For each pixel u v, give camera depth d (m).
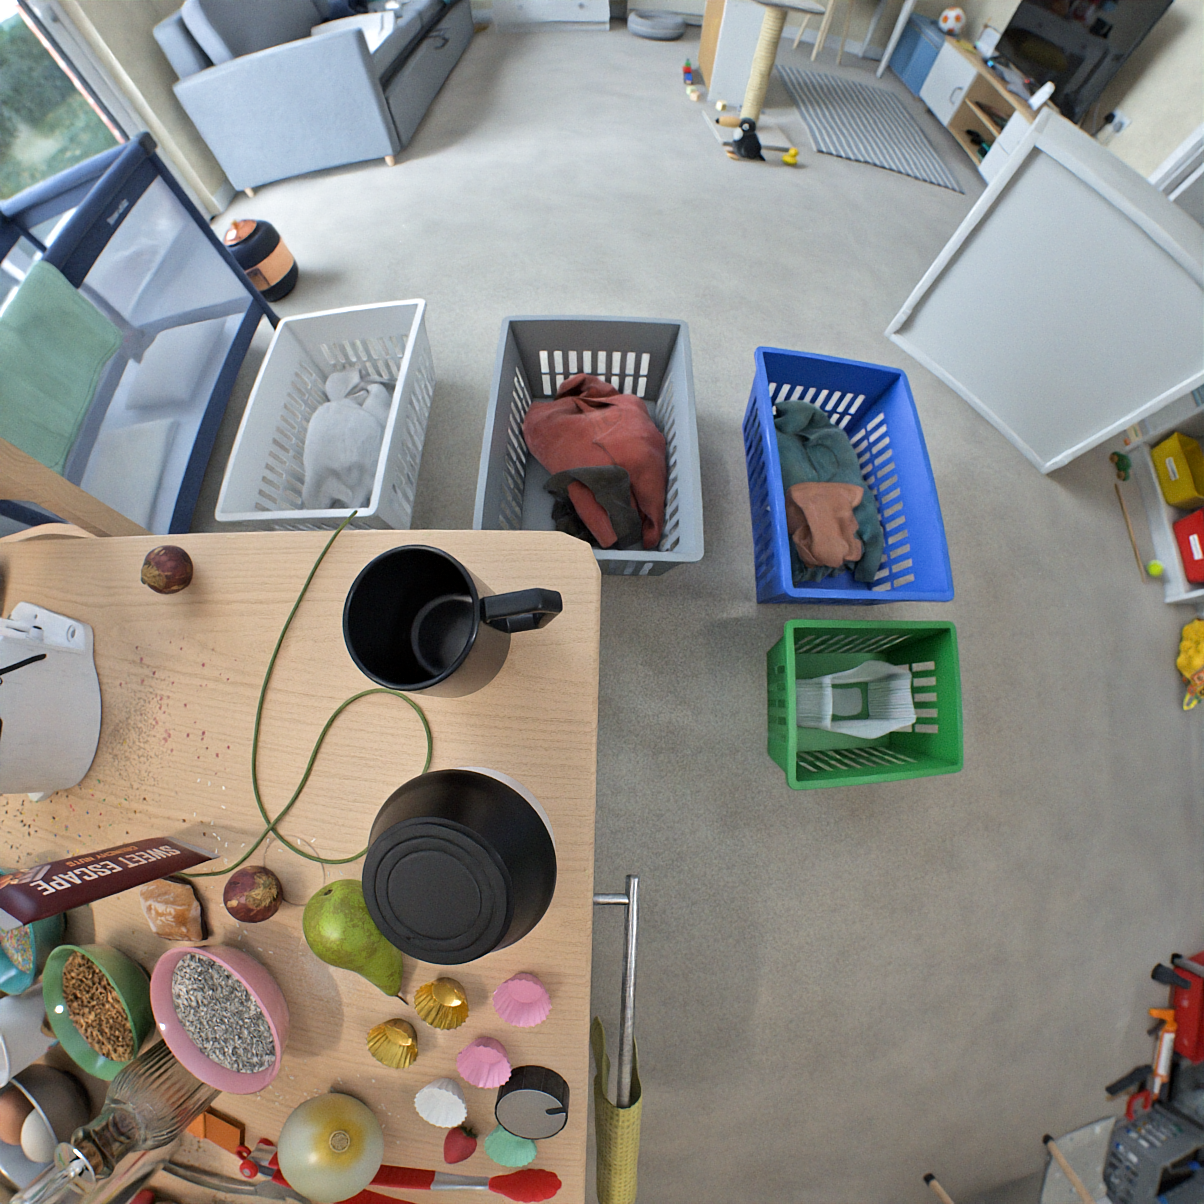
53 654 0.258
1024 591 1.099
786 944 0.898
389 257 1.353
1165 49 0.705
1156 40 0.718
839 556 0.960
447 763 0.290
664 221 1.396
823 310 1.309
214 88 0.985
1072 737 0.998
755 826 0.967
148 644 0.303
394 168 1.506
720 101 1.617
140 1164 0.156
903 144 1.665
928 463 0.882
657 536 1.064
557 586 0.317
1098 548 1.139
